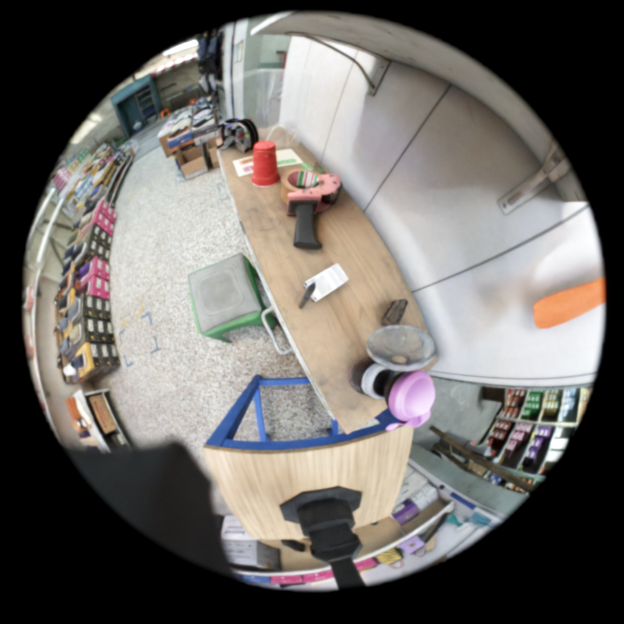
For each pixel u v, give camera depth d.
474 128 0.064
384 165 0.262
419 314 0.355
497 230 0.132
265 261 0.315
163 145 0.941
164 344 0.847
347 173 0.371
